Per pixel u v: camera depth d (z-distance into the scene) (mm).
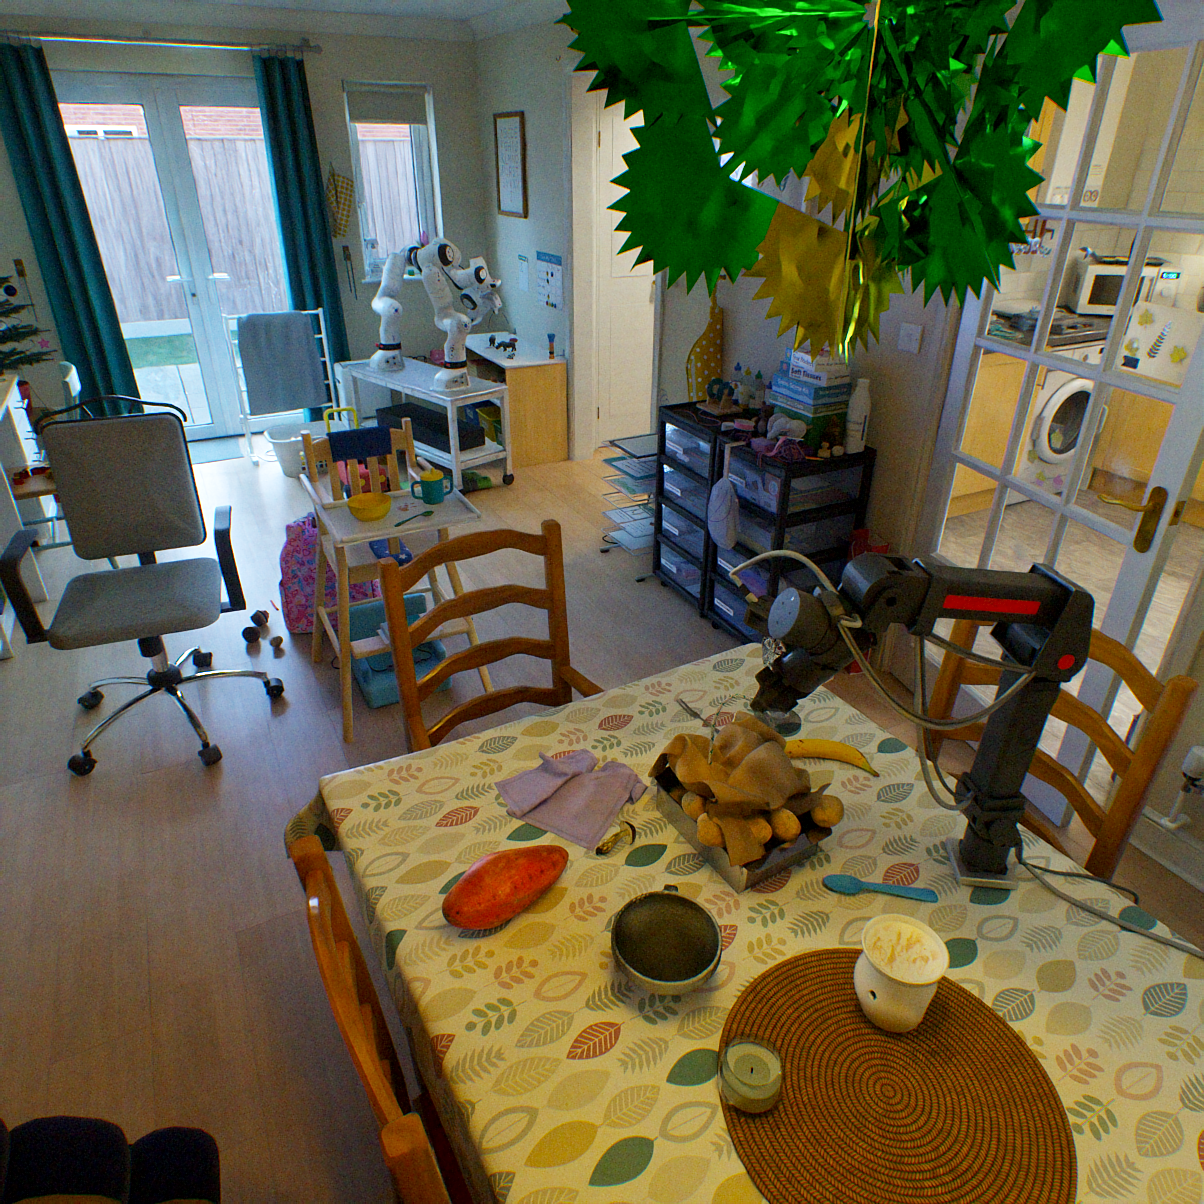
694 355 3546
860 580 931
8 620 3266
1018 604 958
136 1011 1849
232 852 2269
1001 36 2155
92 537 2643
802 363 2803
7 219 4483
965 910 1138
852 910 1137
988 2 525
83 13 4268
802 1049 956
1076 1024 989
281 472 4957
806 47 631
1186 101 1749
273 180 4809
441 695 2927
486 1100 906
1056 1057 953
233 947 1998
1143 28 1809
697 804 1182
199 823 2366
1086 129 1977
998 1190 827
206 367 5326
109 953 1982
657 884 1177
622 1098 910
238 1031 1807
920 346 2616
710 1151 862
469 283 4544
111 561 3695
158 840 2308
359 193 5353
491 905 1068
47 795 2468
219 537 2486
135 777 2539
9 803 2437
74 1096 1682
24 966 1950
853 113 645
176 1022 1826
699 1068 940
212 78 4707
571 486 4762
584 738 1469
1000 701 954
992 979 1043
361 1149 1594
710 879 1185
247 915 2082
